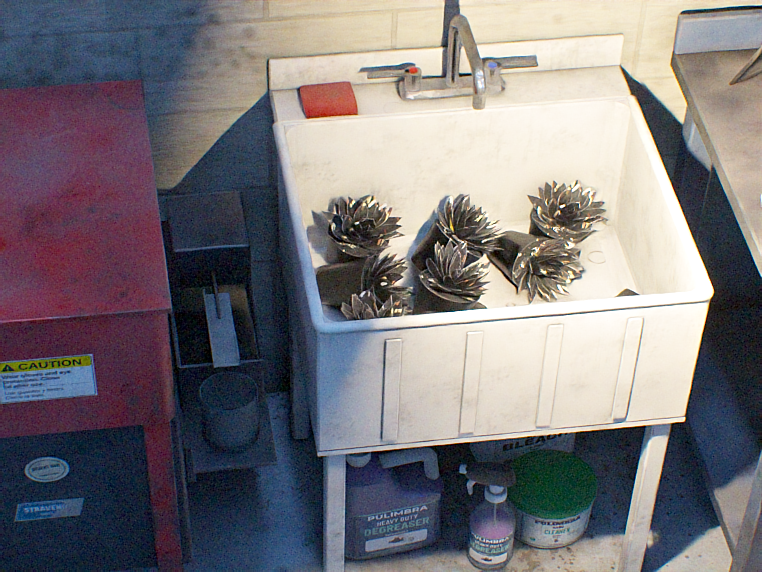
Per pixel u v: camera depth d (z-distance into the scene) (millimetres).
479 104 3222
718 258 3983
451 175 3549
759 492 3400
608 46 3502
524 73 3518
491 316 3096
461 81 3464
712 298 4072
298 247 3191
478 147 3507
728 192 3284
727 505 3663
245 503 3887
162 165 3575
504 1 3407
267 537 3829
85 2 3278
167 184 3612
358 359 3133
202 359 3414
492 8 3414
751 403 3843
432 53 3455
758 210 3222
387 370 3158
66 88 3296
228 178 3623
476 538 3722
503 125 3476
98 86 3302
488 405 3268
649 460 3470
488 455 3899
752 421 3810
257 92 3479
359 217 3524
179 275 3363
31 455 3286
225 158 3585
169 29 3346
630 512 3618
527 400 3273
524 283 3528
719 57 3501
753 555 3518
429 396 3228
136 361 3031
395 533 3748
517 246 3522
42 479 3337
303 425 3971
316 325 3069
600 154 3564
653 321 3169
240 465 3324
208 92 3462
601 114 3490
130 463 3340
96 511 3424
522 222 3665
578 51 3500
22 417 3089
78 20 3304
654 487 3533
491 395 3249
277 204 3690
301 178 3499
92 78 3401
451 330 3114
